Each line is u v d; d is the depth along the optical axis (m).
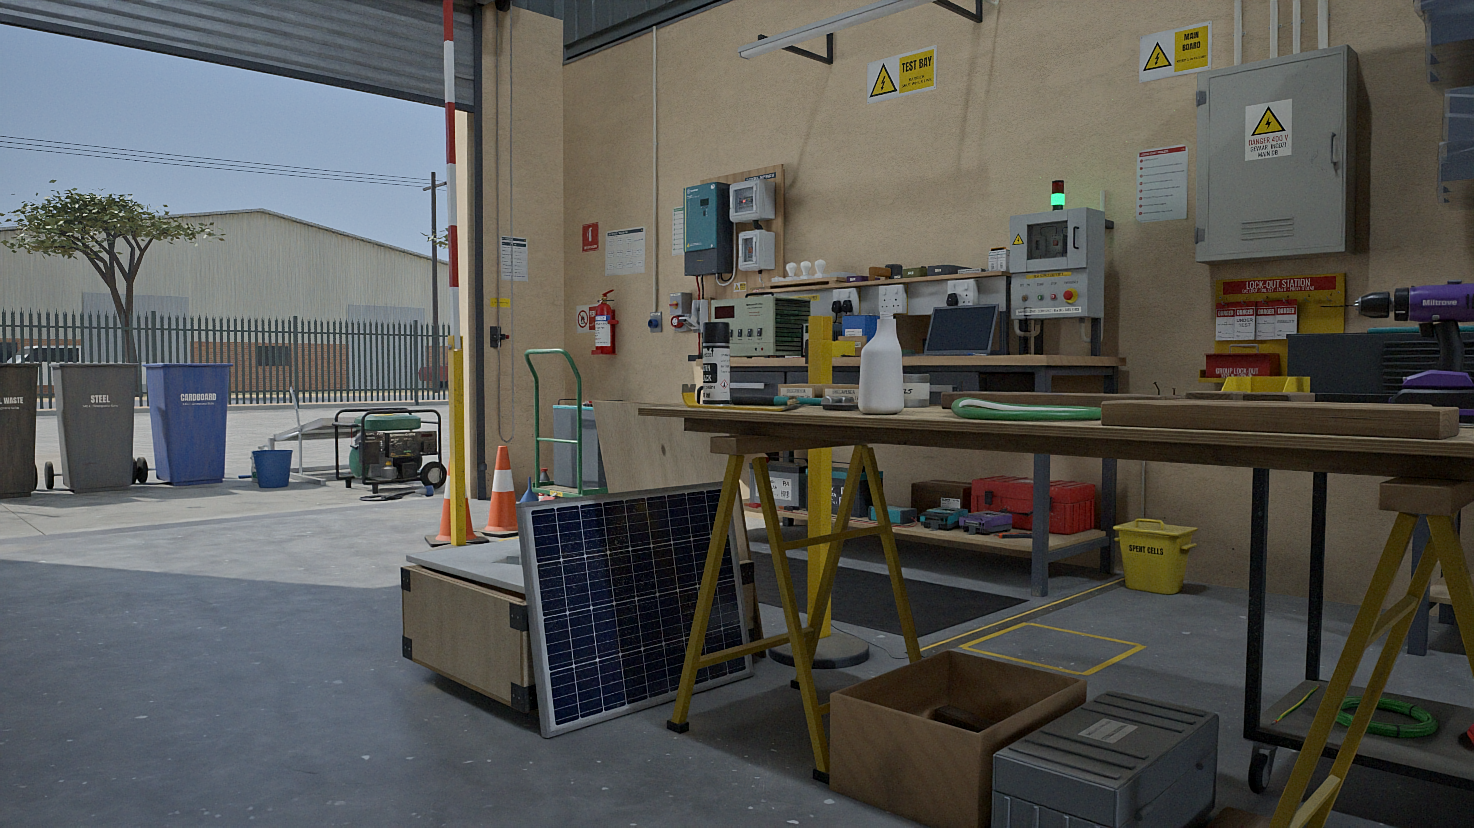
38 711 2.351
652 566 2.507
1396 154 3.333
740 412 2.013
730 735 2.255
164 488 6.951
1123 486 4.084
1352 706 2.024
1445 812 1.808
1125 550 3.750
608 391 6.575
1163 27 3.891
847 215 5.080
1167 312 3.928
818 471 2.854
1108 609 3.443
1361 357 1.813
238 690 2.541
